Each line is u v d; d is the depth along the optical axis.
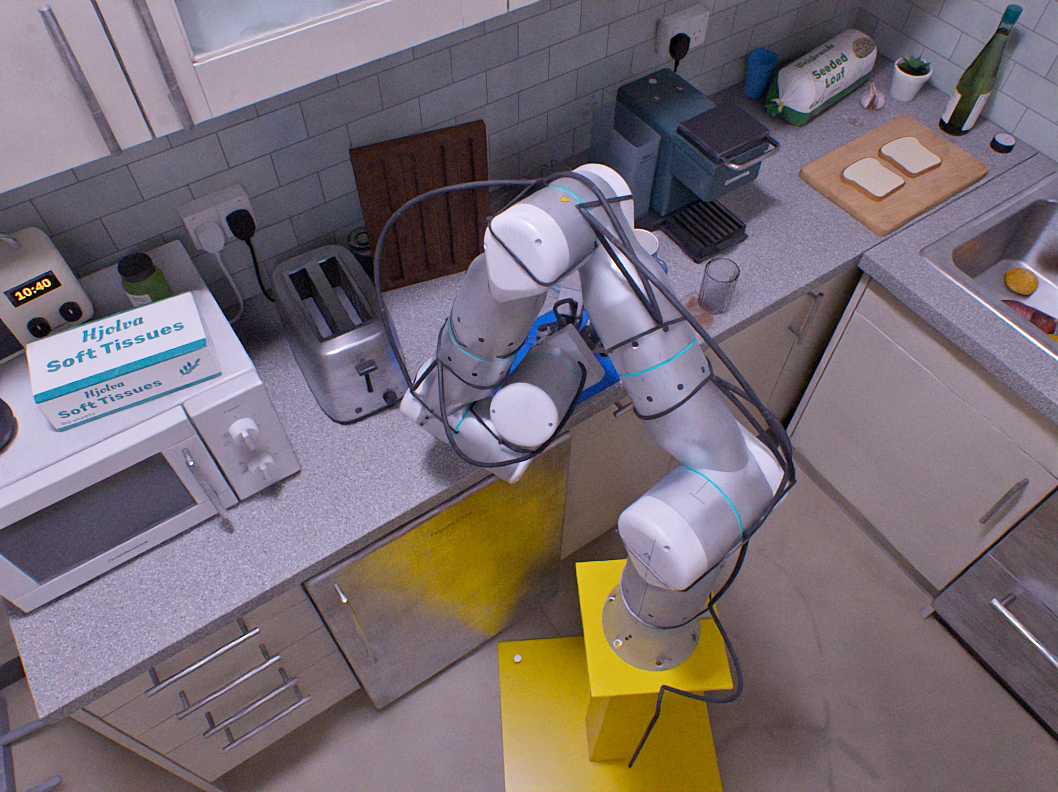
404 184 1.455
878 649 2.128
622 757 1.942
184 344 1.120
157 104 0.927
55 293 1.148
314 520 1.341
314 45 0.986
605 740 1.777
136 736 1.451
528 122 1.727
